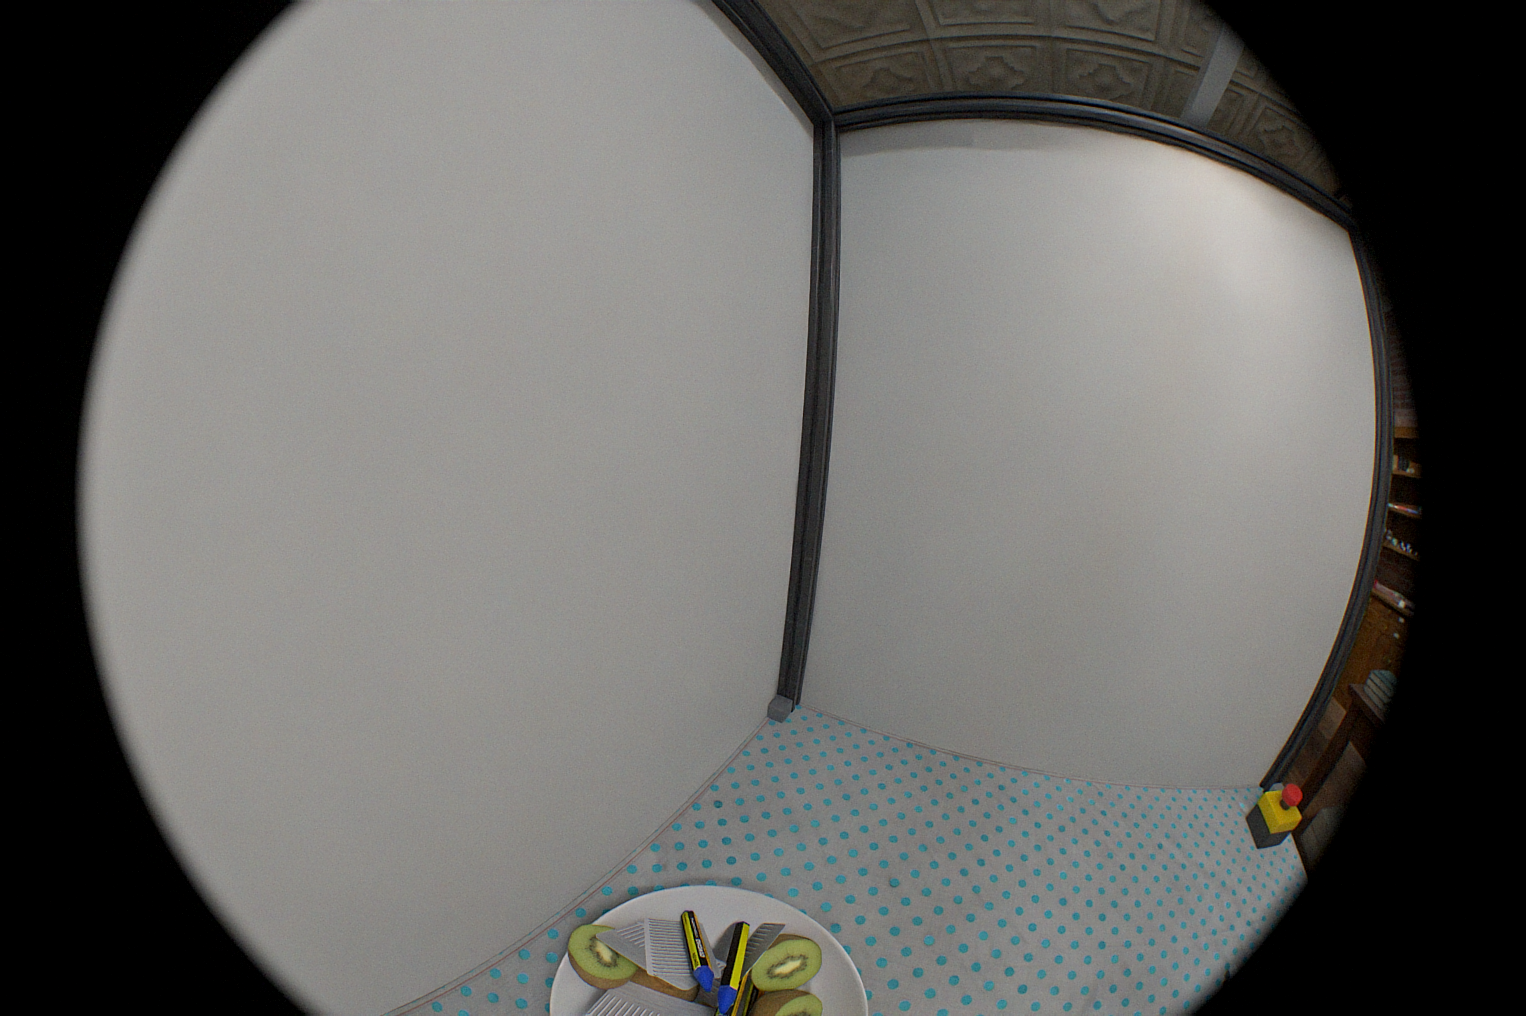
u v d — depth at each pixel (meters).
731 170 0.258
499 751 0.166
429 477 0.131
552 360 0.175
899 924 0.197
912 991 0.125
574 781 0.217
